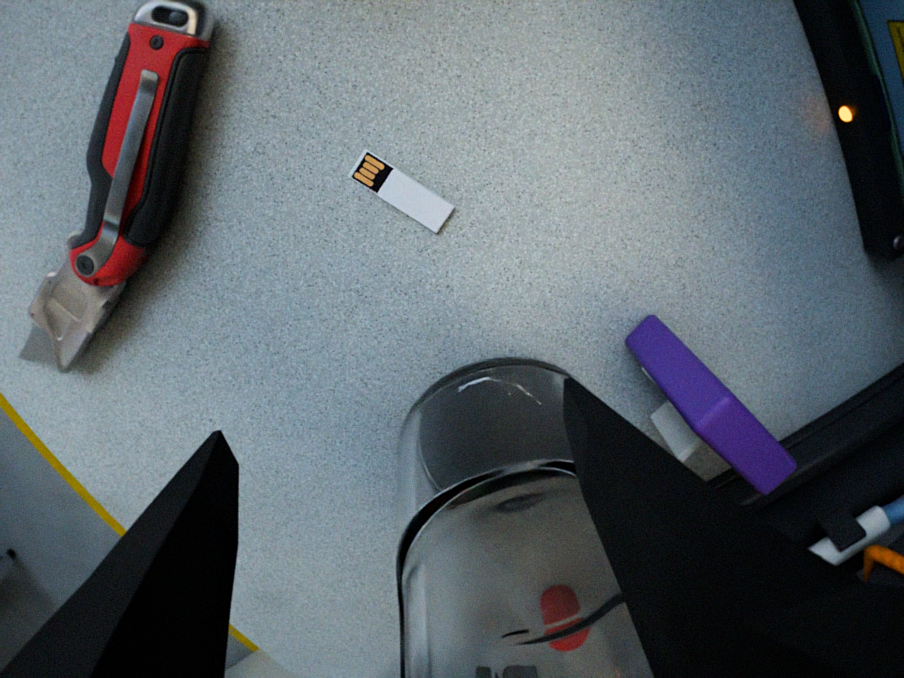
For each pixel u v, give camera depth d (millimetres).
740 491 260
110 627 62
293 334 227
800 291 236
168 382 231
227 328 223
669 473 77
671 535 68
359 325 227
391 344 232
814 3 170
